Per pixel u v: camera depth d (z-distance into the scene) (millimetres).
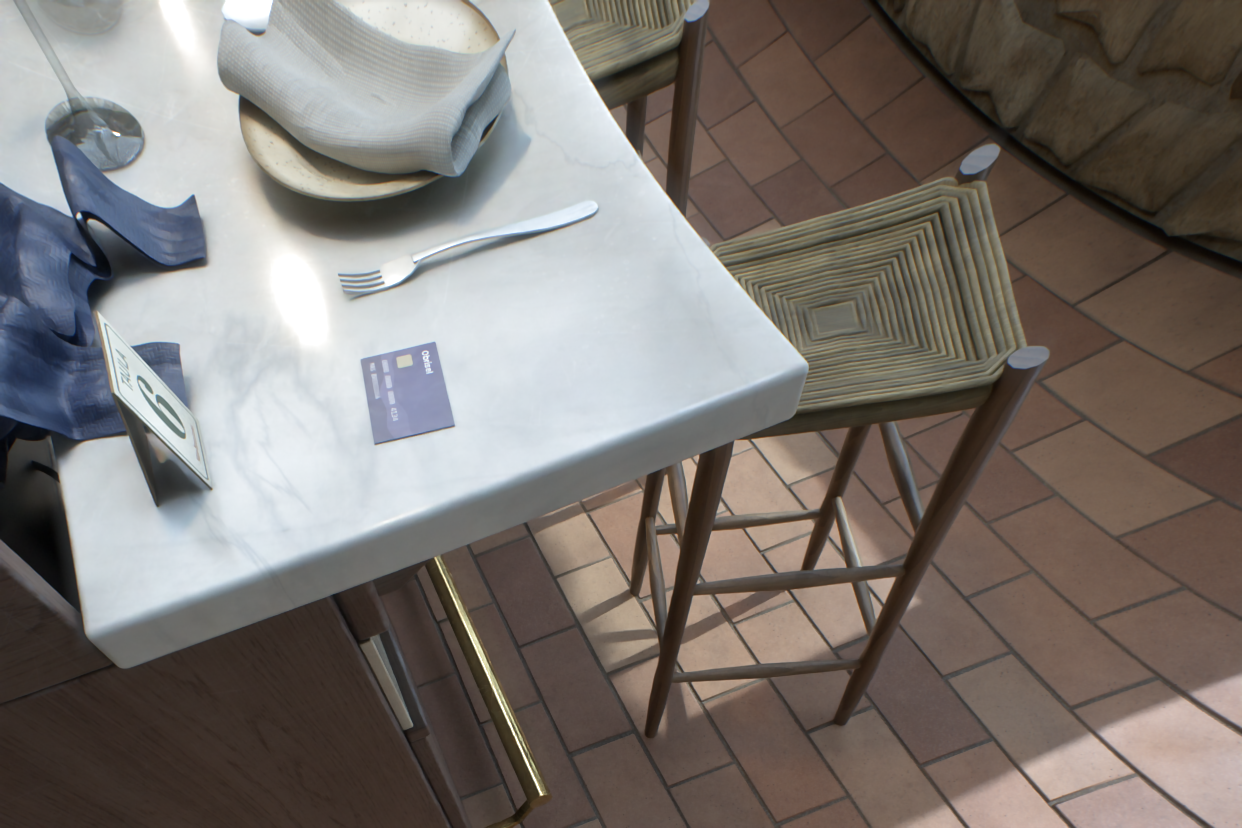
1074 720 1389
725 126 2315
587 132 588
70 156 564
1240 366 1678
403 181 564
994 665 1456
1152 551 1524
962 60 2165
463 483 449
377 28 635
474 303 523
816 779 1393
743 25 2455
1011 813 1325
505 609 1655
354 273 548
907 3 2286
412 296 535
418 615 1675
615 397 466
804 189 2154
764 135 2270
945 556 1579
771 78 2352
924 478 1676
